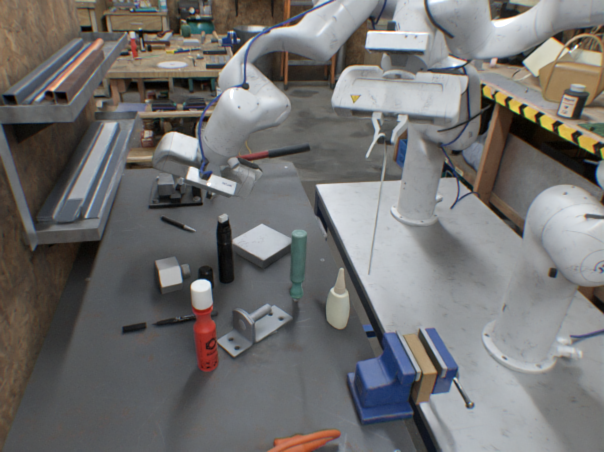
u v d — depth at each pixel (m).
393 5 0.866
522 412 0.709
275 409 0.642
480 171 2.428
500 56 0.750
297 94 5.102
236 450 0.588
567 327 0.875
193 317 0.783
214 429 0.612
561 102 1.823
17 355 0.641
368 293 0.943
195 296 0.619
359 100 0.733
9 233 0.642
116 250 0.958
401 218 1.190
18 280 0.660
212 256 0.950
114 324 0.774
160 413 0.631
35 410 0.629
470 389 0.744
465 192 1.352
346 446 0.597
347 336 0.766
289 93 5.127
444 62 0.948
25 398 0.644
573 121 1.798
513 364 0.779
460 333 0.852
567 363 0.797
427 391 0.616
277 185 1.240
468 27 0.708
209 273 0.840
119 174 0.887
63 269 0.853
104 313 0.796
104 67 0.820
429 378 0.601
